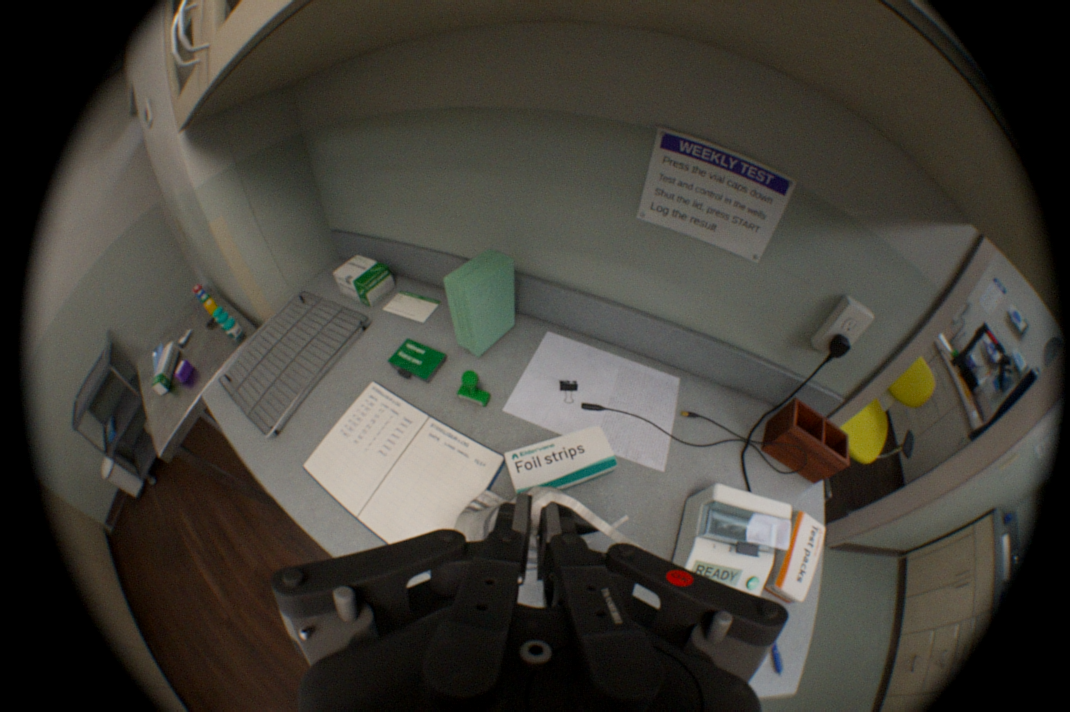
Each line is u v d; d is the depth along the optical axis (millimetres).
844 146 201
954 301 180
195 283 1222
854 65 66
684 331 527
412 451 445
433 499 400
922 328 254
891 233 226
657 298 524
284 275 648
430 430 472
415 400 513
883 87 61
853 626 619
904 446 654
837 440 405
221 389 467
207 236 442
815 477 415
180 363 489
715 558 310
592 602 51
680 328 531
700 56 220
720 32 148
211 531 811
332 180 596
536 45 279
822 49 76
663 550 373
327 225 729
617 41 245
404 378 541
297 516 348
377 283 649
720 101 254
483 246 596
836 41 55
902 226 206
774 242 353
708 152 311
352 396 505
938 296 210
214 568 692
